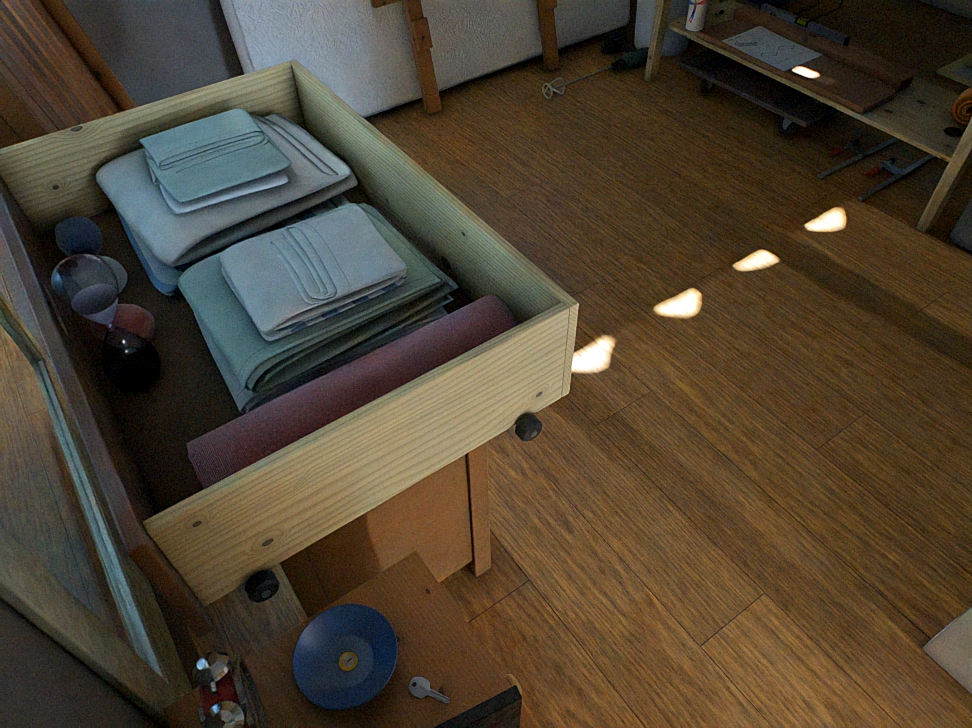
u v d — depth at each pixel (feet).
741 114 9.116
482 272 3.664
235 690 2.538
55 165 4.220
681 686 4.490
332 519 3.013
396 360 3.102
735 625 4.741
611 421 5.890
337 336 3.395
